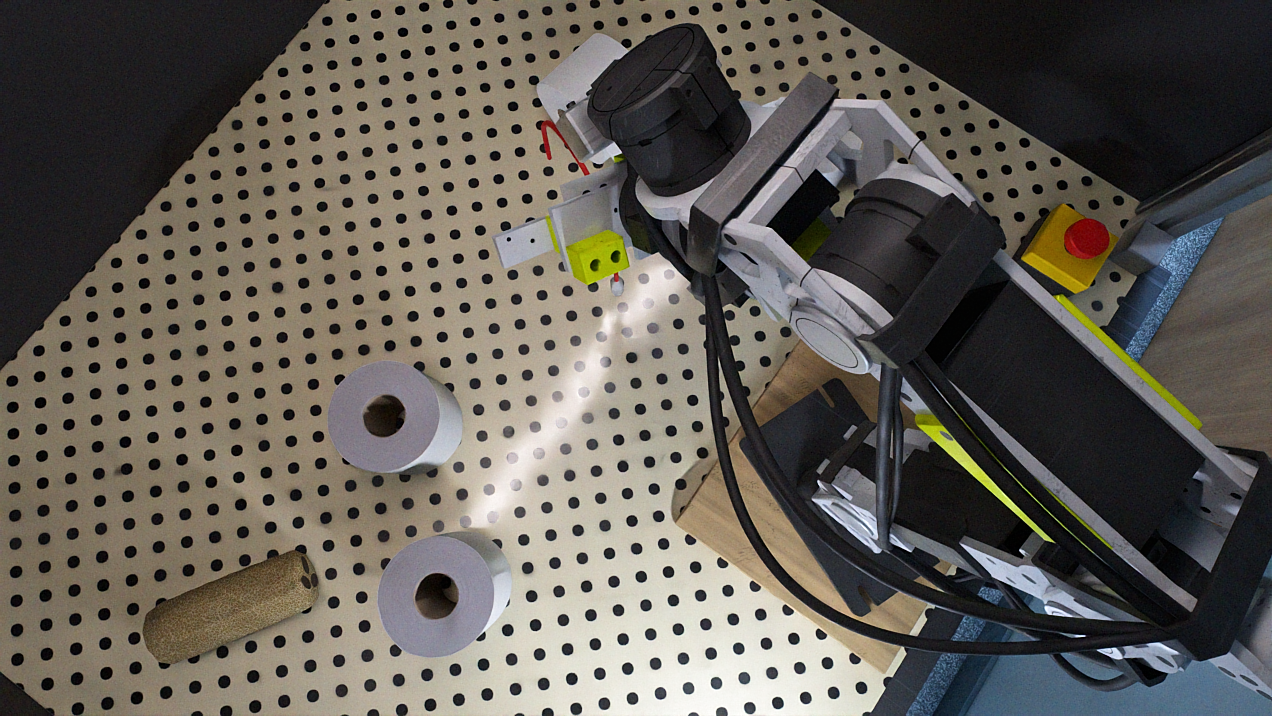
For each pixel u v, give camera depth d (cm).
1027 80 79.1
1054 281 79.2
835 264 29.9
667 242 39.9
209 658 75.1
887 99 86.2
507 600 75.2
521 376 80.3
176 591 76.2
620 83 33.2
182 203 83.7
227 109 85.2
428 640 66.0
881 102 29.3
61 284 80.2
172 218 83.4
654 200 35.3
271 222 83.3
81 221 77.6
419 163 84.6
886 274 29.1
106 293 81.8
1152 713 107.1
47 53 64.6
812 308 30.2
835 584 74.3
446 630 66.1
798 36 87.6
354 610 76.0
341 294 81.9
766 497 76.8
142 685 74.6
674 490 78.2
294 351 80.7
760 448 33.0
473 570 67.0
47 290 79.1
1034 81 78.7
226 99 84.2
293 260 82.5
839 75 86.8
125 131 75.6
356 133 85.3
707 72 30.4
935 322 28.0
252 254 82.6
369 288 82.0
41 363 80.4
